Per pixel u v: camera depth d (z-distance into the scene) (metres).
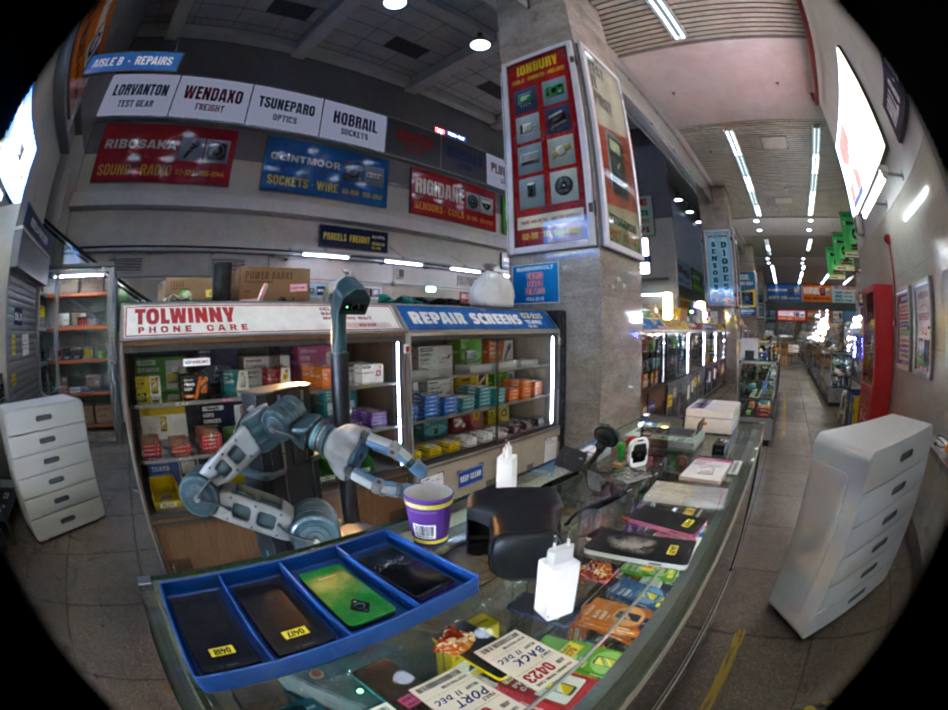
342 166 9.528
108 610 0.938
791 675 0.661
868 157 1.880
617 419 3.023
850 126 2.113
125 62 1.476
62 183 3.797
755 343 3.757
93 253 5.294
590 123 2.693
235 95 7.026
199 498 0.660
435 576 0.477
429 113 11.536
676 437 1.034
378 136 10.124
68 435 1.595
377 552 0.535
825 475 1.049
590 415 2.851
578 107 2.670
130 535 1.717
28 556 0.792
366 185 10.099
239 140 7.493
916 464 0.764
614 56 4.094
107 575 1.206
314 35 7.214
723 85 4.036
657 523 0.592
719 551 0.487
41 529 1.094
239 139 7.487
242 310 1.458
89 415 3.662
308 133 8.631
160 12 4.229
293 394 1.016
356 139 9.643
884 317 2.158
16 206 1.294
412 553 0.545
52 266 2.607
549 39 2.806
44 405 1.393
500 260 14.073
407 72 10.217
